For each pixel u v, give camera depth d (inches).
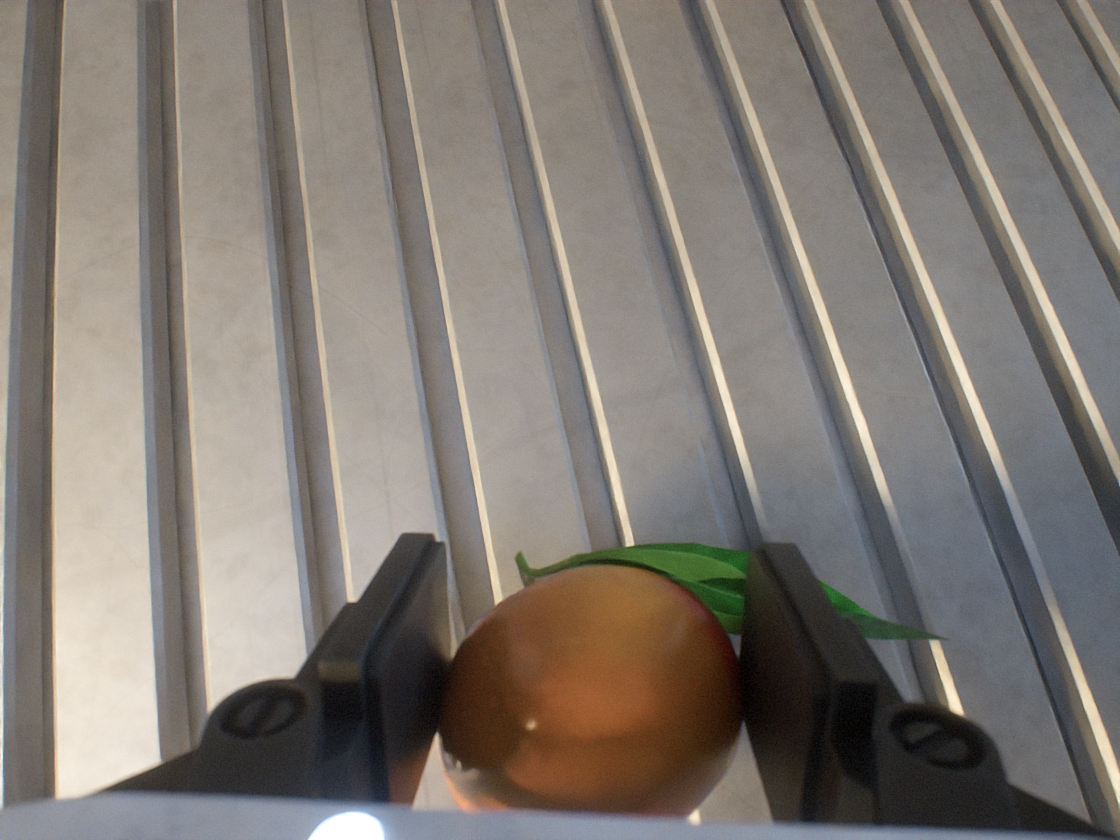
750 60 7.91
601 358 6.68
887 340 6.91
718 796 5.57
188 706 5.98
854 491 6.91
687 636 4.11
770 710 3.92
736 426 6.56
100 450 6.14
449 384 7.01
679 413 6.55
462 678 4.24
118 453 6.14
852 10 8.25
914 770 2.68
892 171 7.55
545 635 4.04
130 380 6.35
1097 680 6.01
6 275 6.60
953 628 6.08
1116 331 7.10
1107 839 2.59
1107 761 5.85
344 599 6.33
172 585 6.07
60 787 5.31
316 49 7.62
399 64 8.20
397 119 7.96
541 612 4.20
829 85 8.16
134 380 6.35
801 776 3.30
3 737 5.40
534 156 7.45
